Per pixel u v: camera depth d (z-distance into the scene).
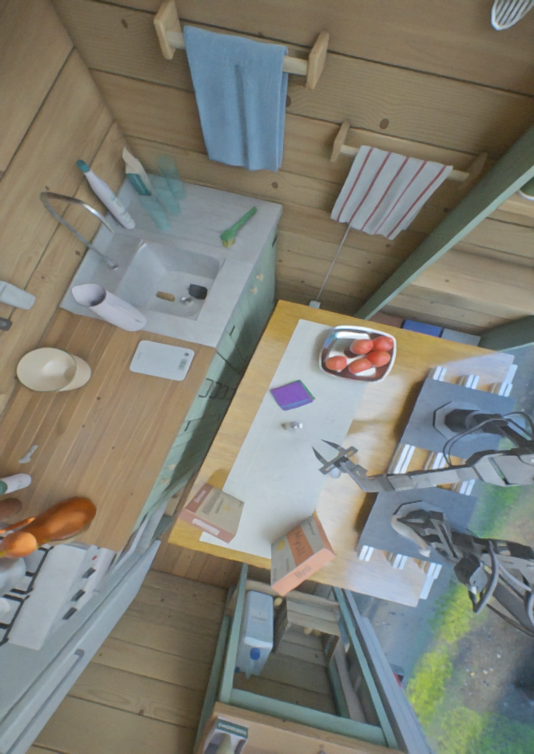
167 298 0.845
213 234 0.734
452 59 0.387
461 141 0.487
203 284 0.877
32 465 0.691
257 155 0.560
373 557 0.742
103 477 0.689
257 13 0.389
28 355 0.616
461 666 1.477
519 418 0.668
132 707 0.871
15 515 0.683
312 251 0.924
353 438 0.765
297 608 1.237
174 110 0.558
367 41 0.390
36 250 0.573
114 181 0.678
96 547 0.725
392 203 0.594
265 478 0.757
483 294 0.741
